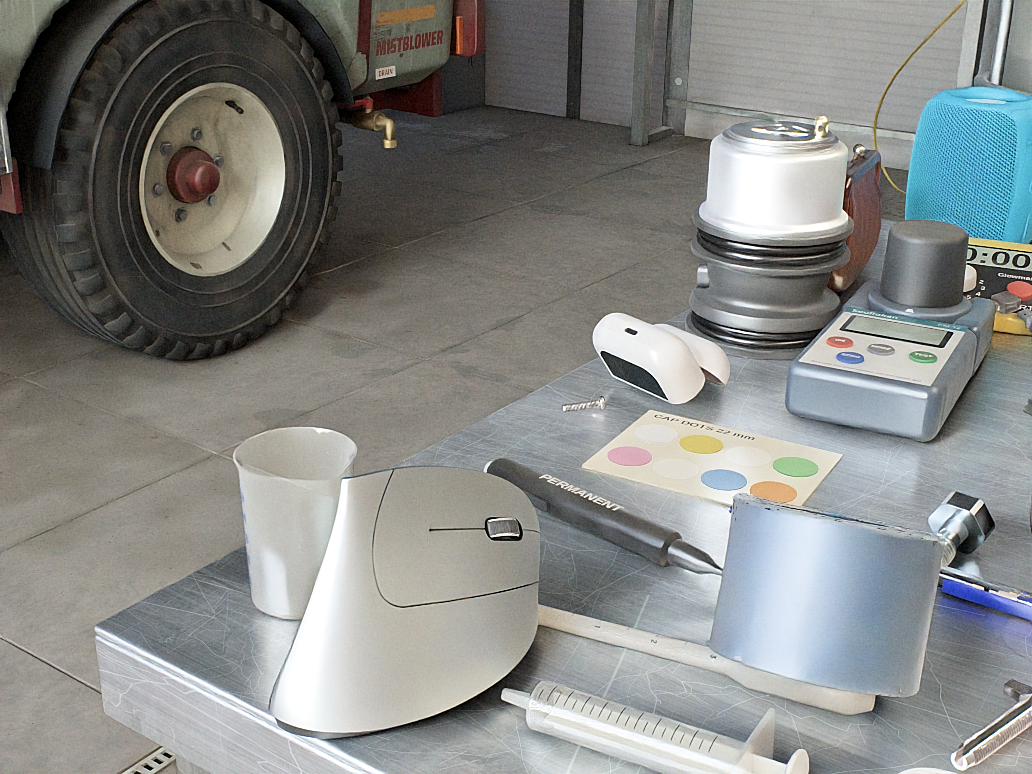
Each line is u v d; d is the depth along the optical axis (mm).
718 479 608
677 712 450
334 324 3120
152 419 2608
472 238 3789
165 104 2619
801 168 717
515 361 2923
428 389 2770
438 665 441
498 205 4123
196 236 2881
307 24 2912
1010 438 659
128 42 2512
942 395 638
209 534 2192
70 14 2532
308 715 428
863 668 416
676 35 4997
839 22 4626
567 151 4826
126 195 2590
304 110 2921
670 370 666
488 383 2805
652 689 462
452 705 439
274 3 2881
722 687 464
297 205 2975
